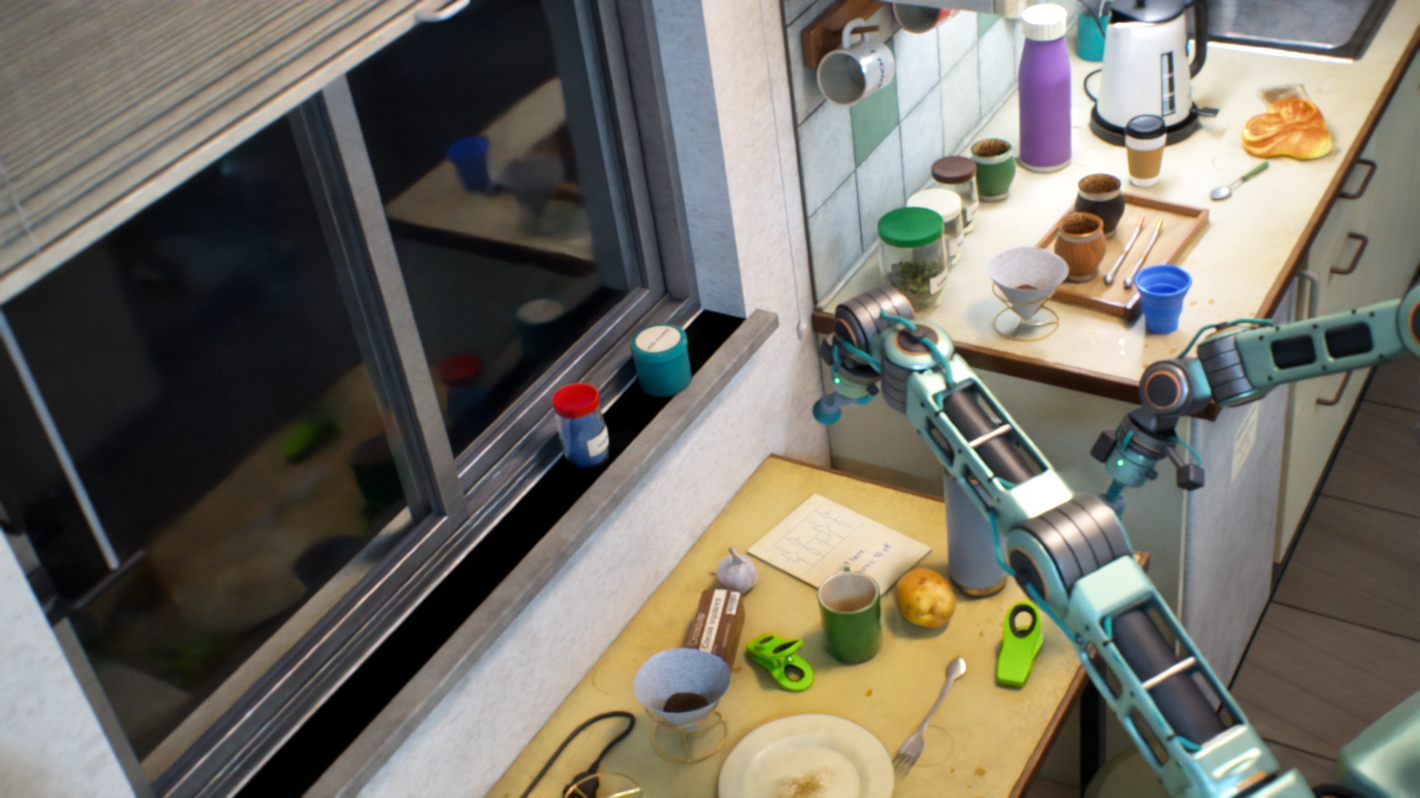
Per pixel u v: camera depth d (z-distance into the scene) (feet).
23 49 3.997
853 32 7.775
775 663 7.165
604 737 7.052
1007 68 9.973
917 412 5.572
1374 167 9.559
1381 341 5.892
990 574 7.366
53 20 4.041
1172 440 6.641
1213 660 9.368
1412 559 10.809
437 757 6.536
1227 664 9.757
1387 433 11.807
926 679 7.111
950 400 5.520
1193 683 5.025
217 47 4.502
